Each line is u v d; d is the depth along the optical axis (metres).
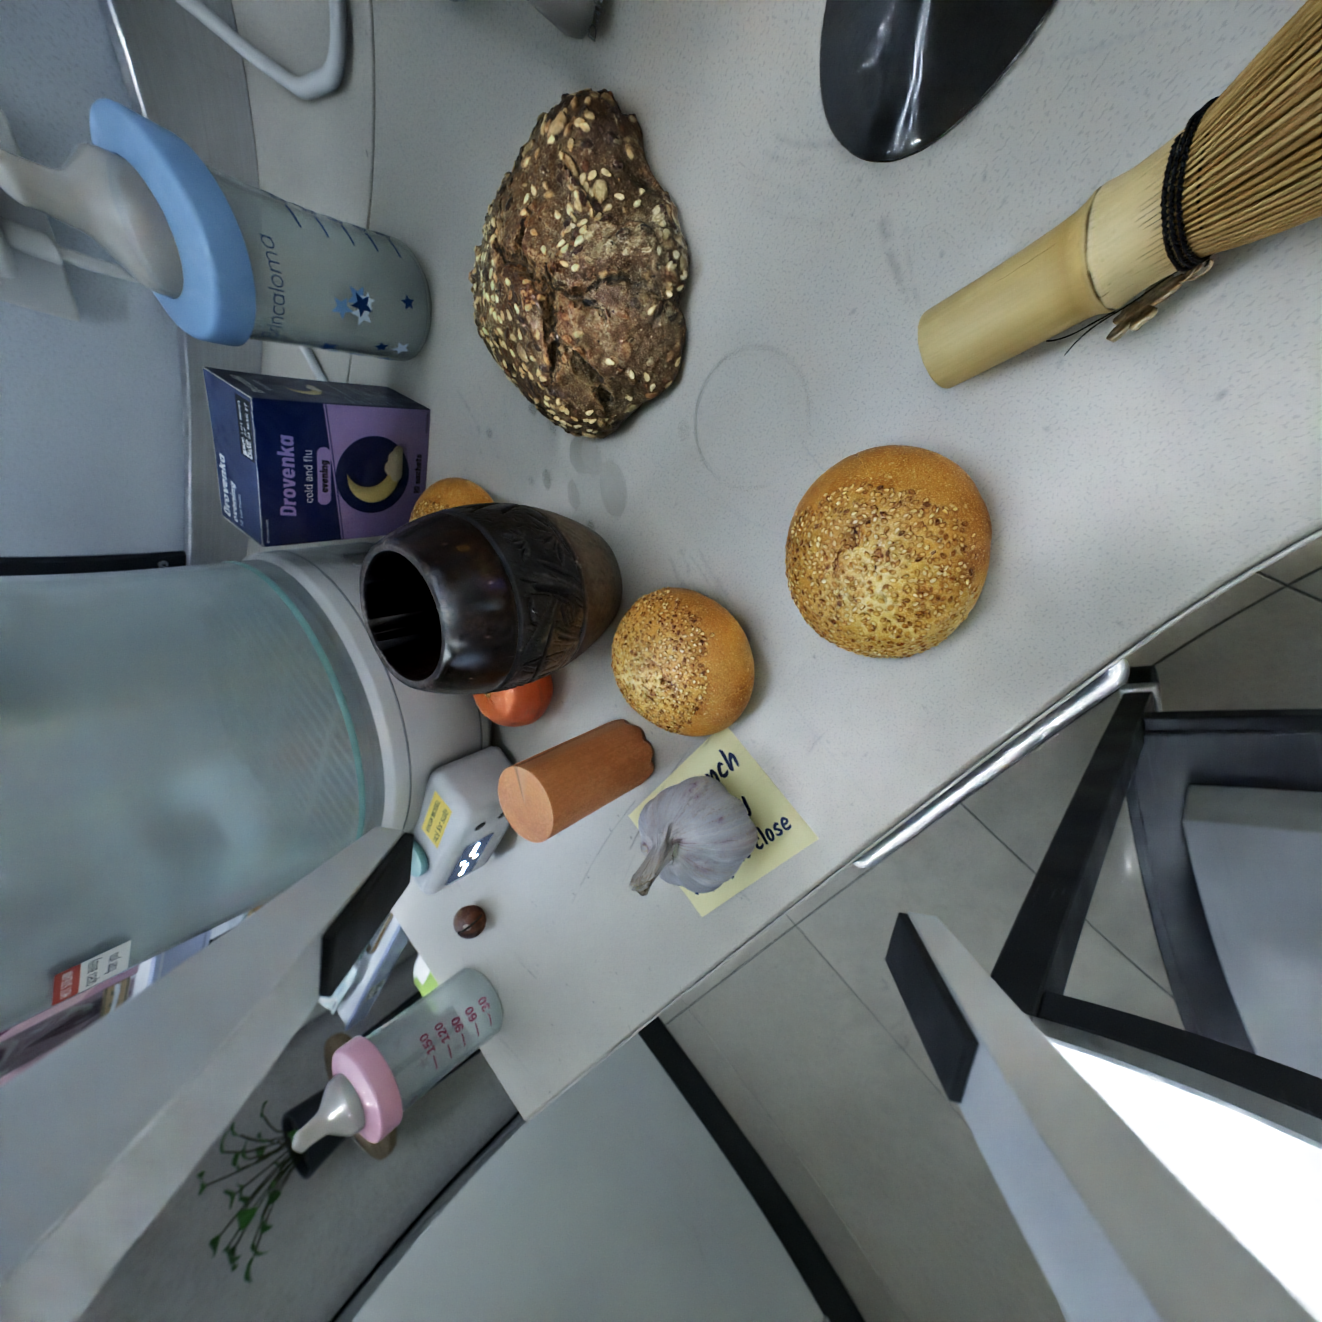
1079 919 0.504
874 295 0.242
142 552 0.579
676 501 0.316
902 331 0.239
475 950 0.558
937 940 0.129
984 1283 1.449
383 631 0.312
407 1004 1.912
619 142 0.274
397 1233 1.870
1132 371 0.206
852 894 1.385
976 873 1.210
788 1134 1.689
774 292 0.263
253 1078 0.095
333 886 0.116
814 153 0.244
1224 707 0.945
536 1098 0.556
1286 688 0.911
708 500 0.305
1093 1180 0.089
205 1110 0.086
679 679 0.298
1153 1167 0.094
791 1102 1.654
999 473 0.231
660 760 0.368
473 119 0.334
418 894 0.598
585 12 0.273
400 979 2.241
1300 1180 0.341
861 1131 1.539
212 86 0.422
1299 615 0.889
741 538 0.300
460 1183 1.626
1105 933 1.109
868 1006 1.435
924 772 0.275
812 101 0.242
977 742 0.259
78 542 0.546
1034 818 1.124
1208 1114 0.350
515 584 0.282
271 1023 0.096
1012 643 0.243
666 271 0.272
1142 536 0.213
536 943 0.497
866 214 0.238
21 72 0.405
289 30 0.394
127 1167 0.076
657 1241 1.527
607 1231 1.496
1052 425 0.219
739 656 0.296
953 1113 1.377
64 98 0.412
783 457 0.278
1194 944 0.848
